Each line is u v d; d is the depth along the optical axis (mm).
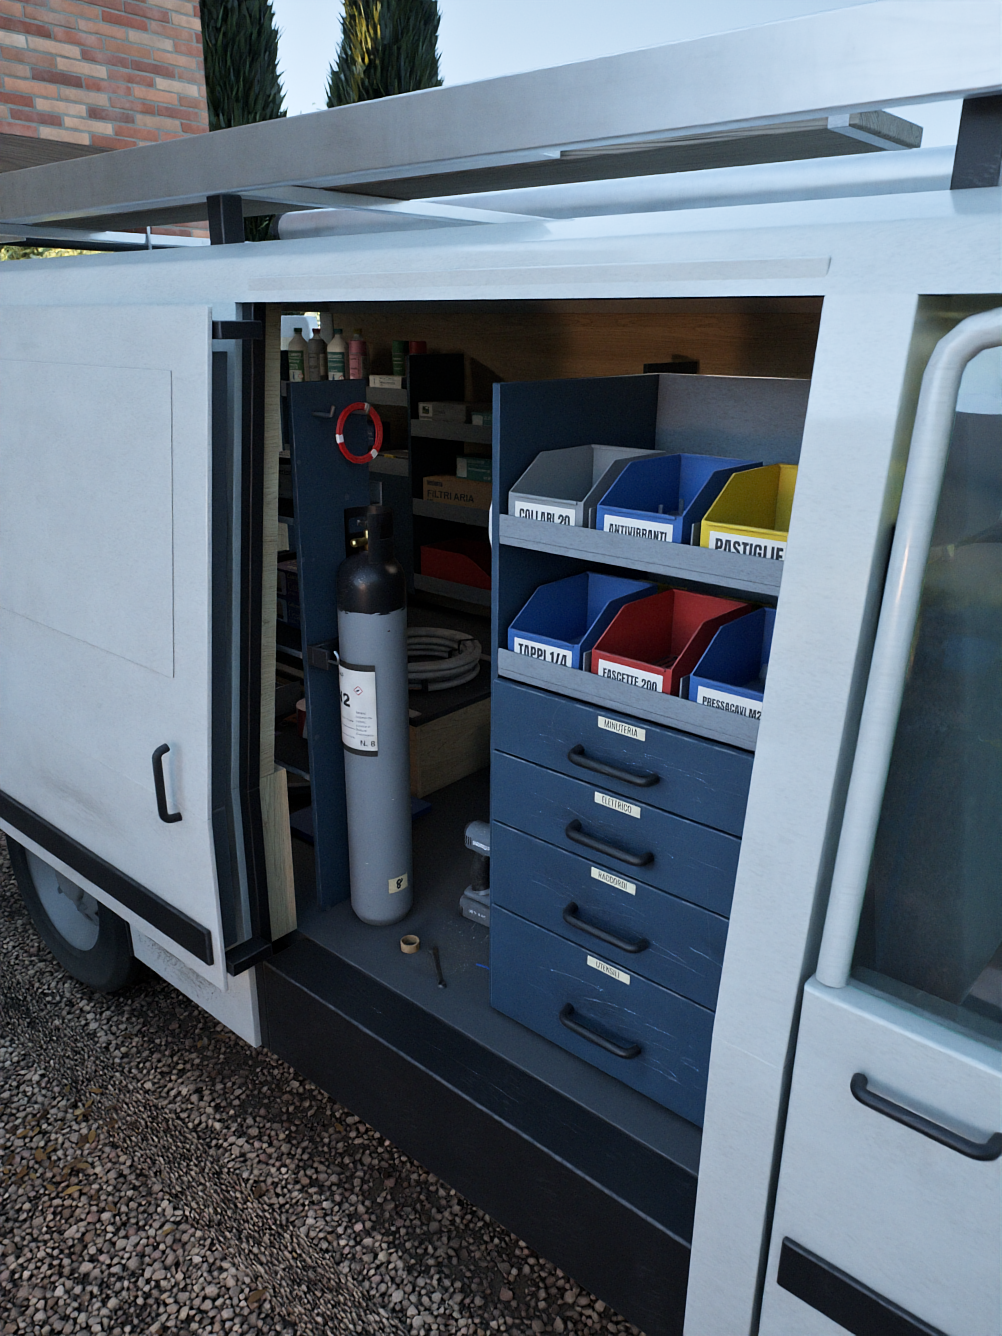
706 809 1454
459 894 2307
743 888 1226
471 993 1967
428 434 3431
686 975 1559
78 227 2952
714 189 2595
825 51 1063
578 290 1256
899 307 1007
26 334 2007
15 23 4872
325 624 2046
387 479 3623
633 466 1528
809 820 1155
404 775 2086
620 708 1534
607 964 1668
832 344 1056
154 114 5492
